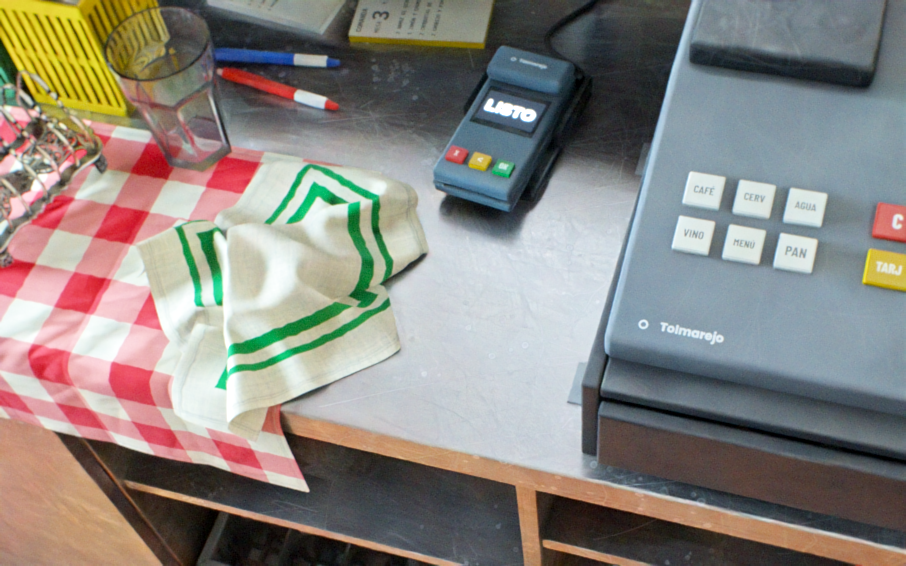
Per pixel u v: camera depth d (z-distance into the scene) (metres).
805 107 0.827
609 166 1.047
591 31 1.137
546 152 1.046
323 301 0.957
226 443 1.019
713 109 0.838
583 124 1.076
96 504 1.415
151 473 1.401
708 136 0.833
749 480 0.830
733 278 0.799
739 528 0.881
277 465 1.027
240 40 1.175
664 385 0.804
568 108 1.047
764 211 0.805
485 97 1.048
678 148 0.834
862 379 0.765
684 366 0.802
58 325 1.008
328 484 1.372
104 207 1.075
